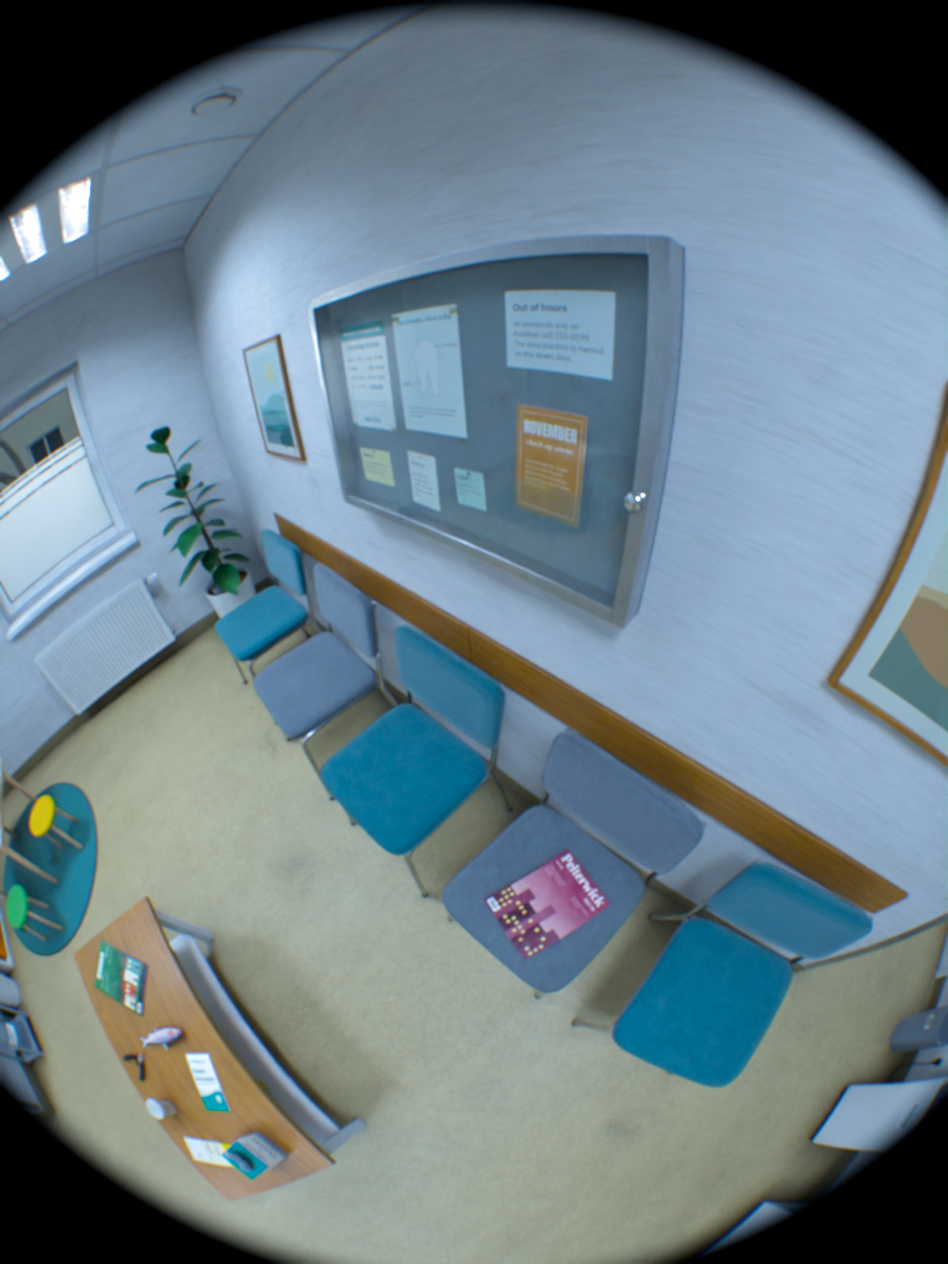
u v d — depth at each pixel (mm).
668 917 1068
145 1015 607
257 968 1141
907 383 219
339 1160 530
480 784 1282
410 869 1215
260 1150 326
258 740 1973
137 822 1562
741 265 285
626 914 926
